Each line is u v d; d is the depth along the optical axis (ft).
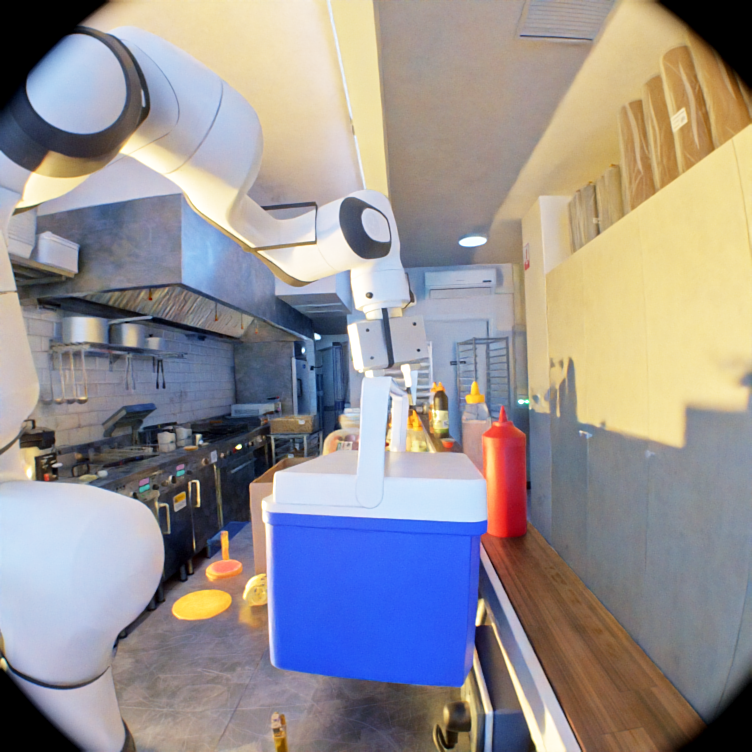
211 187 1.296
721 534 4.076
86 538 0.785
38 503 0.822
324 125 6.579
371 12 2.324
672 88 4.496
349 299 15.144
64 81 0.636
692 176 4.281
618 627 1.438
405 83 5.601
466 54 5.009
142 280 6.715
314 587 1.439
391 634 1.396
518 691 1.384
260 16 4.216
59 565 0.745
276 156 7.474
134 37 0.905
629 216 5.758
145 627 2.364
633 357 5.928
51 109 0.644
